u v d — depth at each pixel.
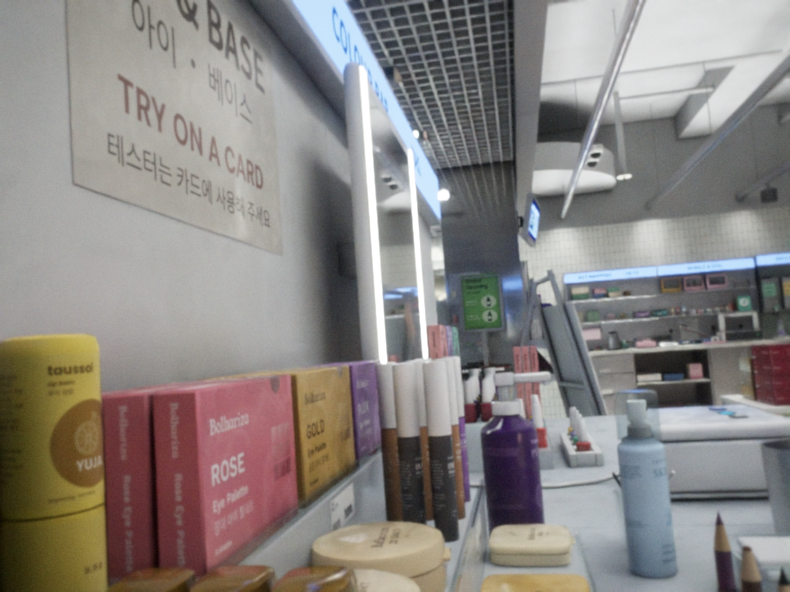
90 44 0.358
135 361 0.375
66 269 0.324
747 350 7.601
